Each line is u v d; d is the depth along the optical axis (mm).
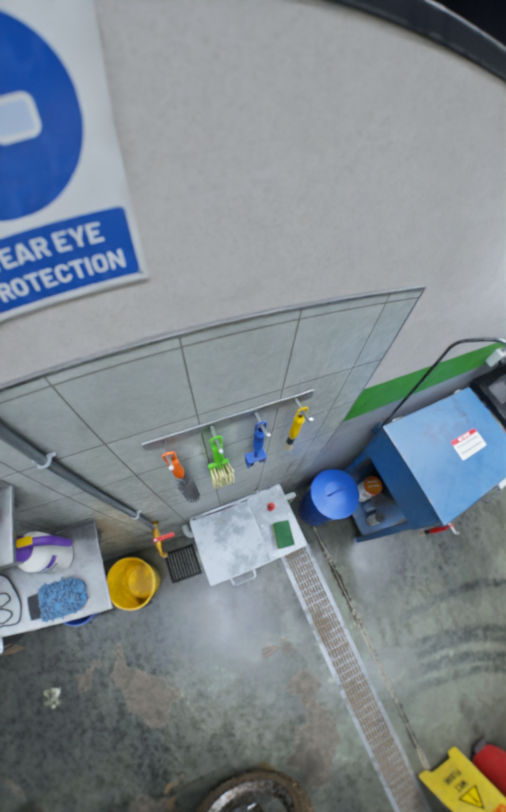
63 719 1023
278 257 336
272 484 1373
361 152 246
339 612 1466
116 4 97
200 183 229
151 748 1004
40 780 808
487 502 967
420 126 231
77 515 764
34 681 1109
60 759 897
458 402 1236
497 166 297
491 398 1311
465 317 692
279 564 1618
